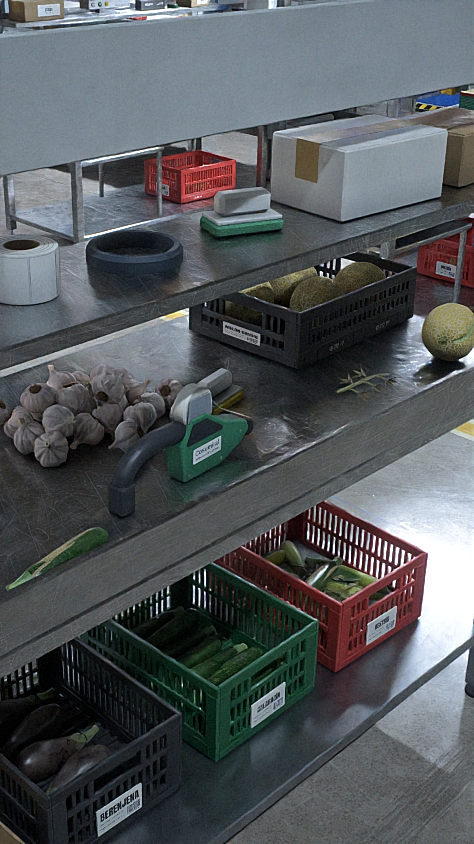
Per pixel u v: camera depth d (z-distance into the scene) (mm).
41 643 1412
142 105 1275
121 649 2241
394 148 1699
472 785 2363
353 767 2403
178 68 1296
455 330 2159
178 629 2365
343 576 2591
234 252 1539
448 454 3710
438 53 1656
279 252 1543
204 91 1338
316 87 1482
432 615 2567
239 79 1374
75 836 1889
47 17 5235
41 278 1330
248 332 2226
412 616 2528
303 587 2360
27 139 1176
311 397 2062
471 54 1719
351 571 2602
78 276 1435
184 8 5812
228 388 2033
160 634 2344
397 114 7694
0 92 1134
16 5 5153
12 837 1841
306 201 1720
